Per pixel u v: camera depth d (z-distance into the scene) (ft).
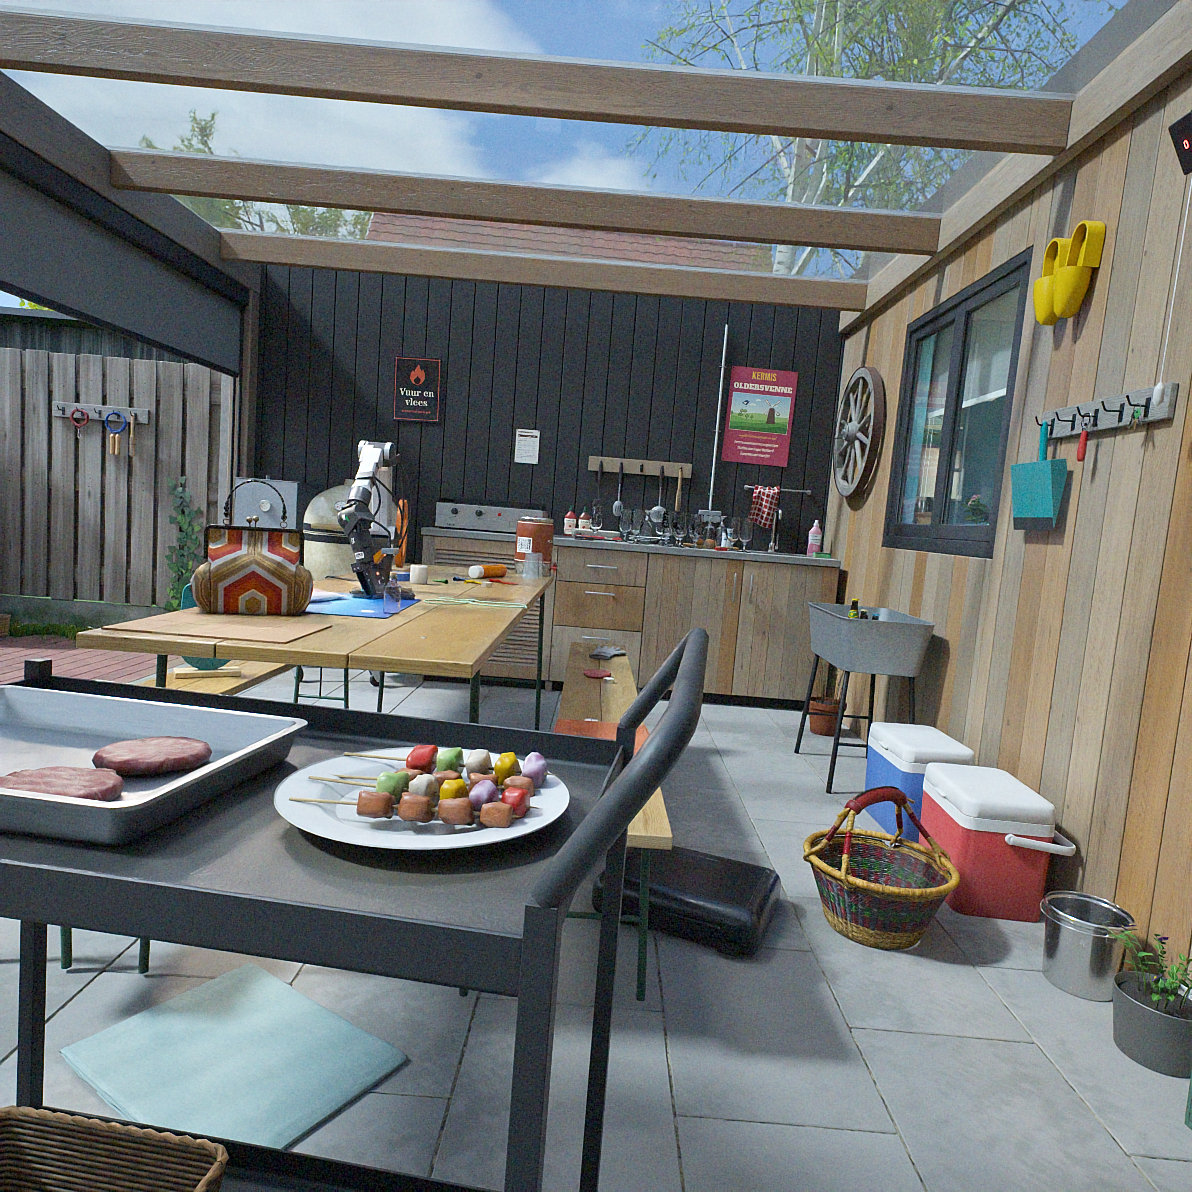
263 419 17.012
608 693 8.747
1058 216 8.866
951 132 8.494
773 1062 5.304
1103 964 6.304
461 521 15.517
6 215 10.100
